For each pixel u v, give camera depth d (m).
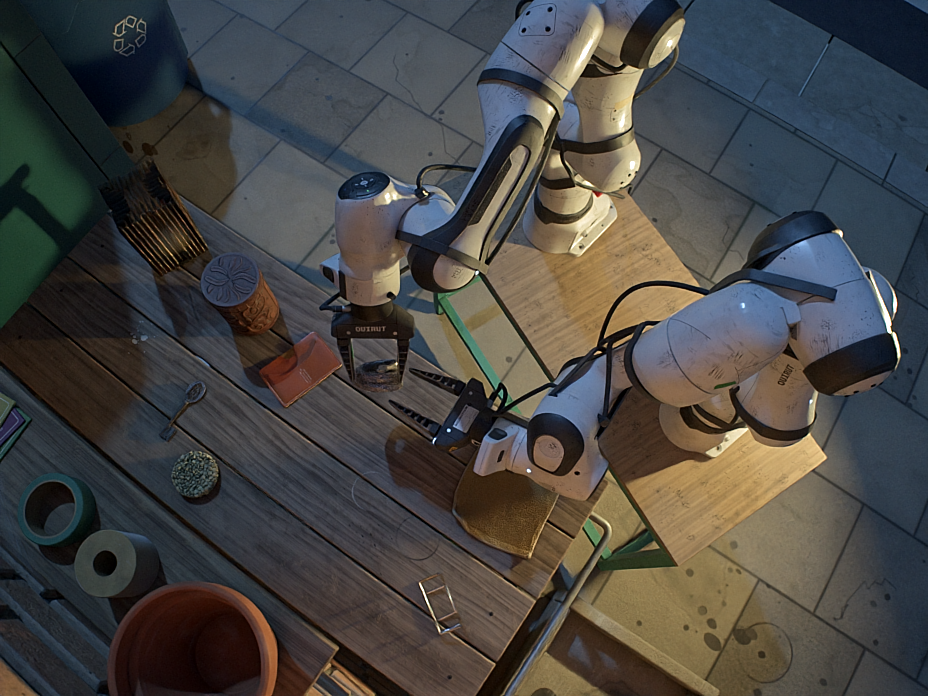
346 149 2.377
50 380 1.257
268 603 0.704
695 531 1.259
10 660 0.519
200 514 1.178
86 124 1.568
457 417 1.049
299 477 1.206
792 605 1.872
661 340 0.745
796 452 1.315
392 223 0.874
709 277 2.231
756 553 1.923
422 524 1.182
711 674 1.806
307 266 2.214
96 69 2.086
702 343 0.698
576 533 1.182
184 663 0.654
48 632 0.605
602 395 0.958
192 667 0.664
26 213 1.556
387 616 1.128
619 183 1.124
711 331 0.689
